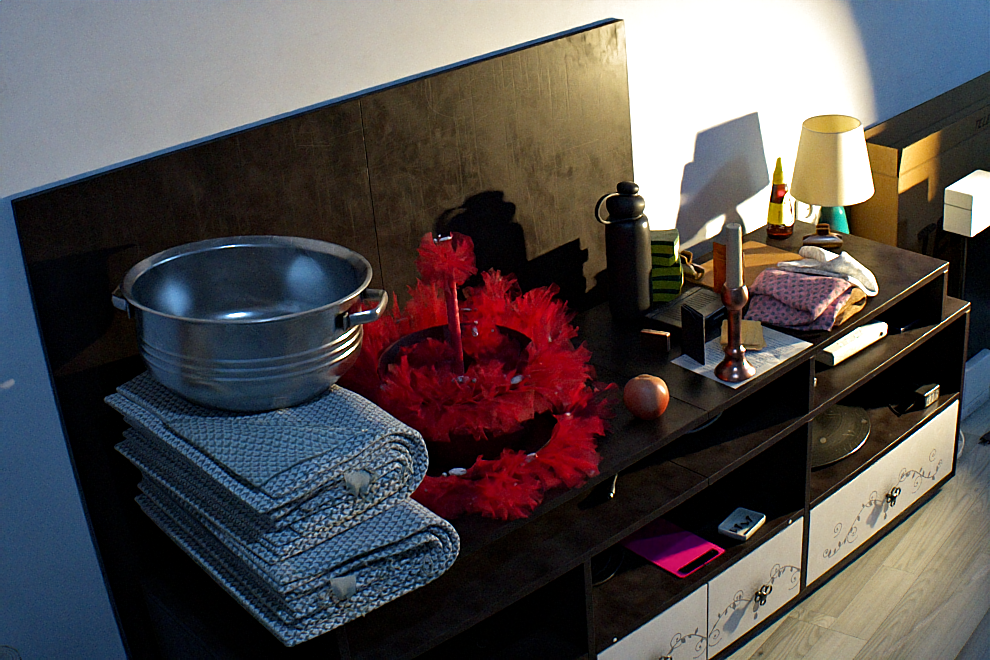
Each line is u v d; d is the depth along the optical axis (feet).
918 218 11.111
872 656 8.167
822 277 8.628
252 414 6.237
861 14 10.997
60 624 6.967
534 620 7.615
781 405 8.423
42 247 6.559
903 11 11.427
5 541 6.679
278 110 7.461
